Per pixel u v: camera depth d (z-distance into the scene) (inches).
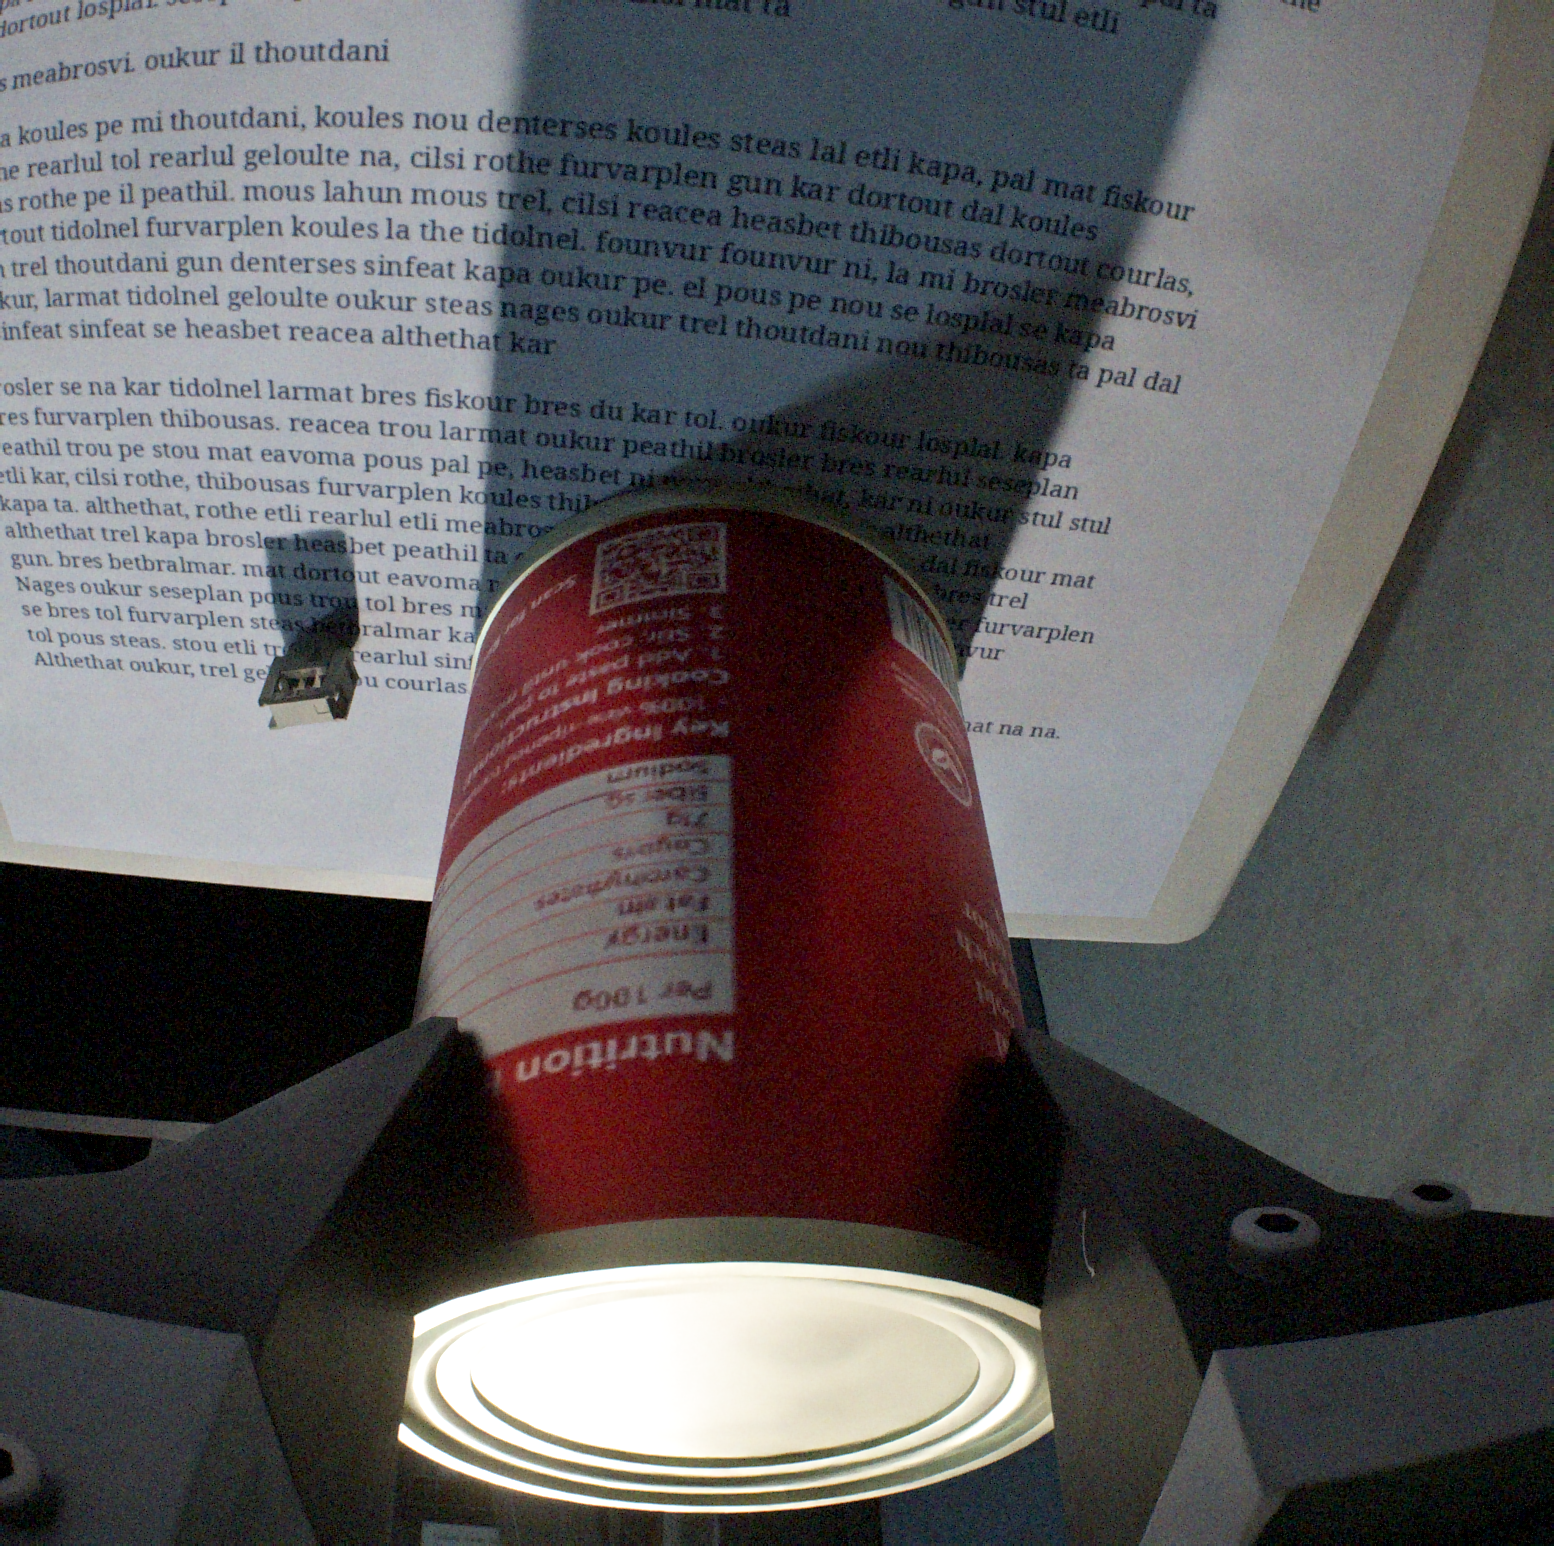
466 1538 73.33
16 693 7.95
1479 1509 2.51
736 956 4.94
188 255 6.13
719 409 6.98
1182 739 8.75
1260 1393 2.63
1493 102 5.80
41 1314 2.60
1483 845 8.59
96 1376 2.47
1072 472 7.34
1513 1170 7.76
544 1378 4.99
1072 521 7.56
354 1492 3.37
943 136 6.01
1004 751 8.74
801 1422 5.43
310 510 7.23
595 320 6.59
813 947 5.04
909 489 7.37
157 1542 2.07
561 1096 4.59
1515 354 8.31
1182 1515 2.81
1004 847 9.36
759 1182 4.27
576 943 5.08
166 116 5.60
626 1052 4.66
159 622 7.67
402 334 6.56
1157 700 8.51
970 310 6.65
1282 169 6.12
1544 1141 7.49
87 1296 2.81
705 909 5.10
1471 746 8.83
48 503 7.03
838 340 6.74
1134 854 9.48
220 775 8.54
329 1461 3.17
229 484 7.07
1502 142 5.96
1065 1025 16.76
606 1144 4.40
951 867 5.87
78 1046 11.94
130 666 7.88
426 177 6.00
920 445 7.19
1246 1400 2.62
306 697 7.46
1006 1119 5.02
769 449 7.16
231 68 5.48
